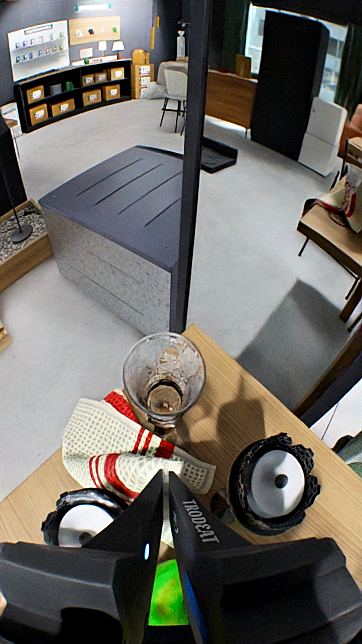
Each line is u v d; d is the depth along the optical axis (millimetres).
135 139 2977
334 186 305
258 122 337
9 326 1315
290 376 581
